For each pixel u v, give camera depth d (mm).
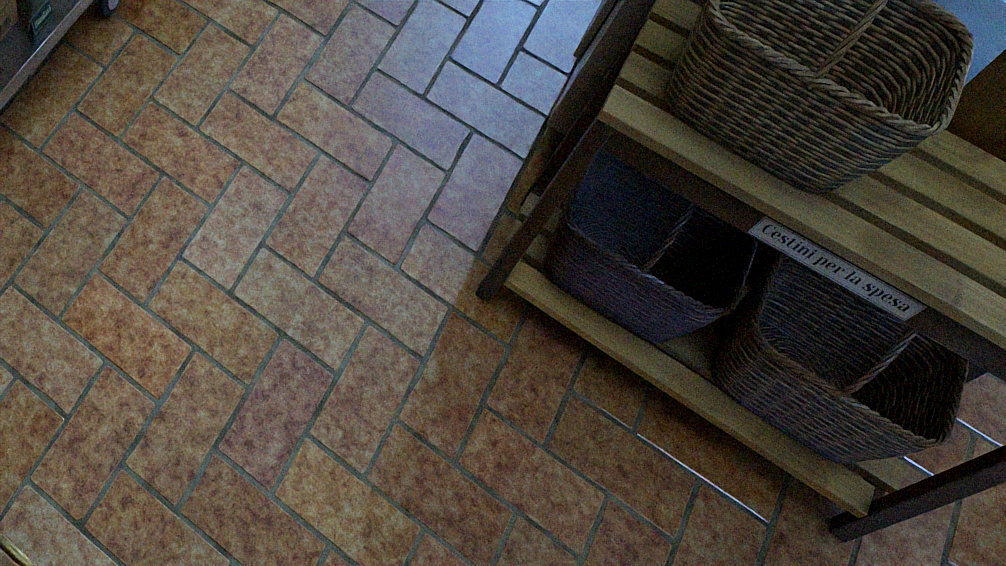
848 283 1225
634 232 1661
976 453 1594
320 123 1919
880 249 1185
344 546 1536
